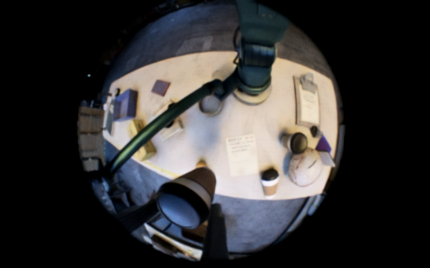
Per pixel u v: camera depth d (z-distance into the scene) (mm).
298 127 302
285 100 320
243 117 361
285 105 320
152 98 477
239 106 367
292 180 233
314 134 259
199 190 96
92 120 1103
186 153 411
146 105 487
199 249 504
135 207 64
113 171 124
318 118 259
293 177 227
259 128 345
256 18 63
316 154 189
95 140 1201
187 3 1637
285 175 305
